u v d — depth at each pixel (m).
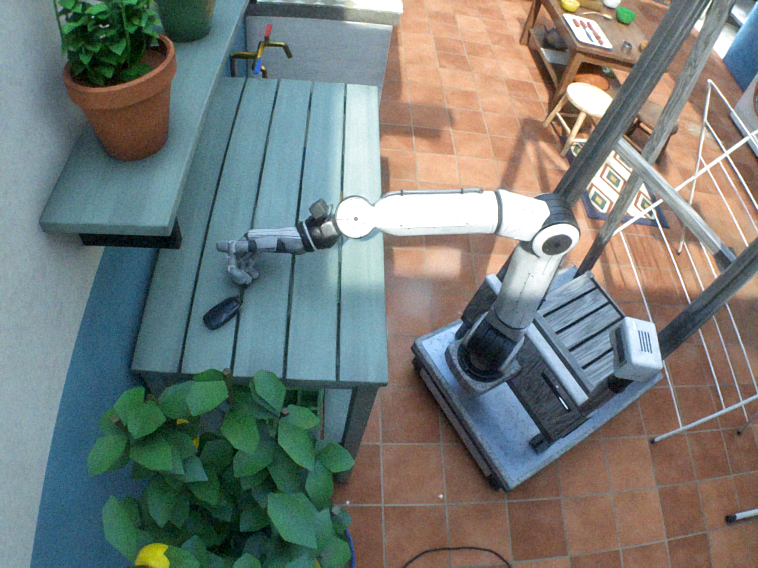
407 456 1.616
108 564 0.694
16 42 0.404
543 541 1.508
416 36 3.068
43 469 0.520
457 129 2.568
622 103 0.997
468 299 1.987
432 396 1.744
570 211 0.943
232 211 1.037
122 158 0.565
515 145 2.567
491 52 3.093
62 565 0.539
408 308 1.927
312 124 1.221
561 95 2.675
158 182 0.557
